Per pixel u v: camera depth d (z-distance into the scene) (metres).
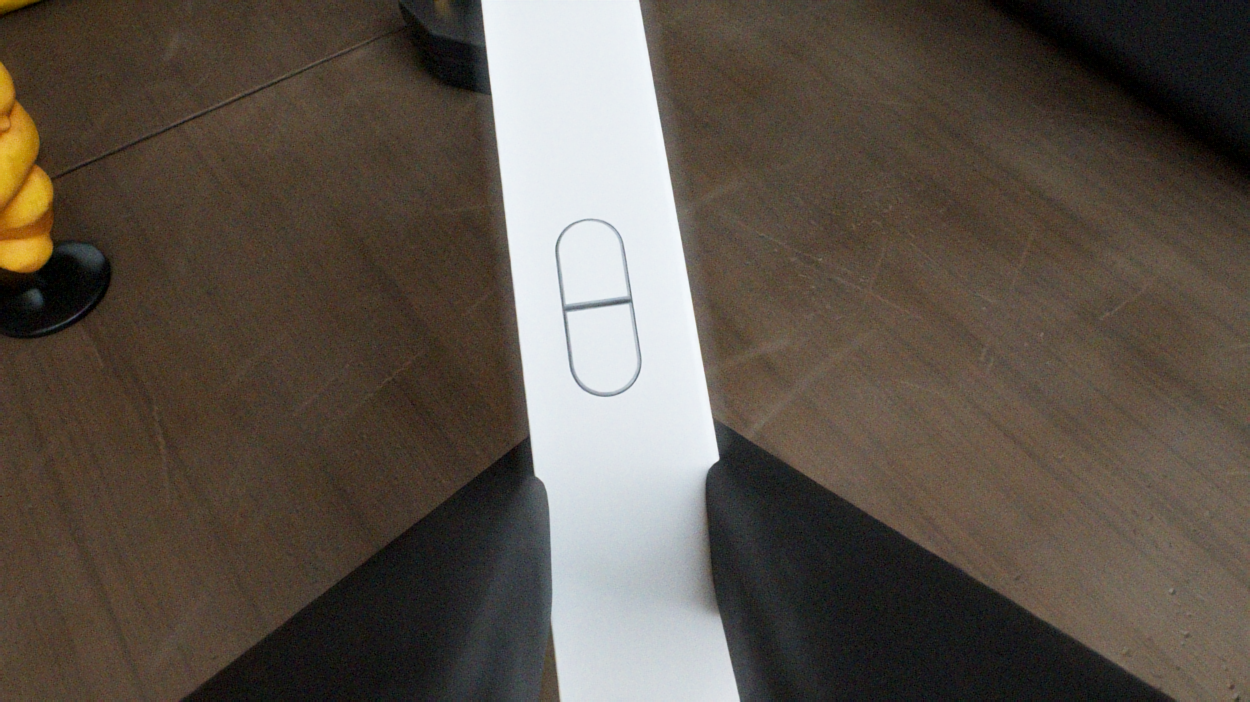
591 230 0.126
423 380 0.248
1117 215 0.285
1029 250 0.276
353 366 0.250
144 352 0.253
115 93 0.319
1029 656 0.063
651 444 0.118
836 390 0.246
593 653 0.110
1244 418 0.241
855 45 0.336
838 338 0.257
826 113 0.313
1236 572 0.216
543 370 0.120
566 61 0.135
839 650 0.066
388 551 0.092
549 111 0.132
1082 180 0.294
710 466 0.117
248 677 0.067
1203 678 0.201
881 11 0.348
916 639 0.067
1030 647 0.064
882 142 0.305
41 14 0.346
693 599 0.112
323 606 0.079
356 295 0.265
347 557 0.218
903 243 0.278
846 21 0.345
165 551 0.218
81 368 0.250
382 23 0.343
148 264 0.272
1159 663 0.203
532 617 0.091
